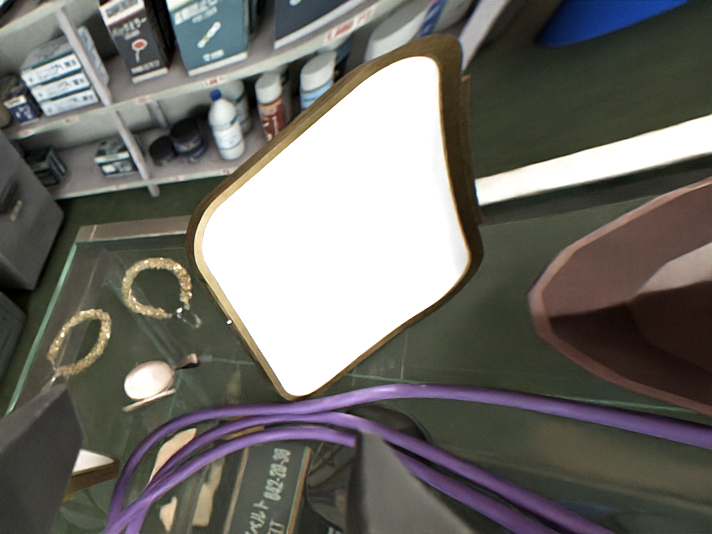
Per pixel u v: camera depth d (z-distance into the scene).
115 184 1.711
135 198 1.743
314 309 0.219
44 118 1.571
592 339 0.204
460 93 0.184
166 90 1.242
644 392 0.191
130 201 1.752
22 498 0.050
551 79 1.155
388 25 1.047
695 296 0.209
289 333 0.222
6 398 1.638
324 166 0.186
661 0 1.131
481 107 1.187
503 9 1.227
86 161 1.892
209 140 1.534
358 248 0.208
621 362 0.198
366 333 0.232
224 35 1.086
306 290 0.213
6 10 1.294
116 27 1.208
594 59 1.143
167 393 0.274
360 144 0.185
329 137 0.181
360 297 0.221
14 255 1.660
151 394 0.307
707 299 0.208
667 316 0.208
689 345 0.203
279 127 1.260
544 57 1.188
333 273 0.211
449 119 0.188
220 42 1.102
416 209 0.205
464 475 0.199
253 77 1.403
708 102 1.035
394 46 1.044
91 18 1.416
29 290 1.852
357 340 0.233
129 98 1.329
